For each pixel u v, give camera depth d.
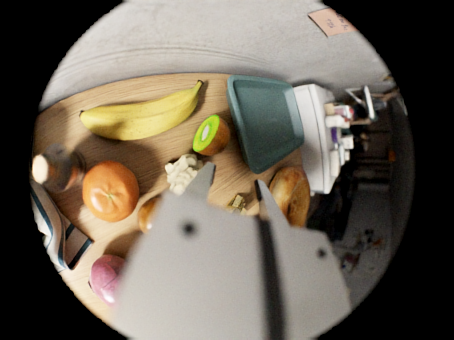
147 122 0.146
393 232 1.753
